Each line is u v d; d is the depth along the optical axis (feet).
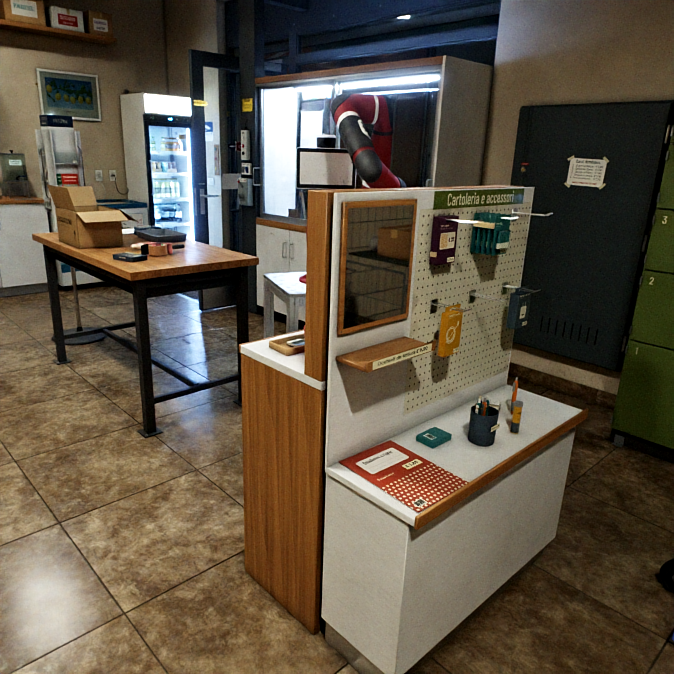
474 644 5.779
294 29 16.555
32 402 10.837
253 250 16.700
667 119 9.503
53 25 17.951
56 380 11.888
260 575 6.414
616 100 10.326
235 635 5.785
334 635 5.609
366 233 4.625
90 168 20.544
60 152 13.007
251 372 5.736
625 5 9.938
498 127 12.106
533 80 11.368
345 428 5.124
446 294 5.700
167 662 5.452
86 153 20.323
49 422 10.081
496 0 12.856
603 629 6.021
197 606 6.136
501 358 6.853
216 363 13.156
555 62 10.990
